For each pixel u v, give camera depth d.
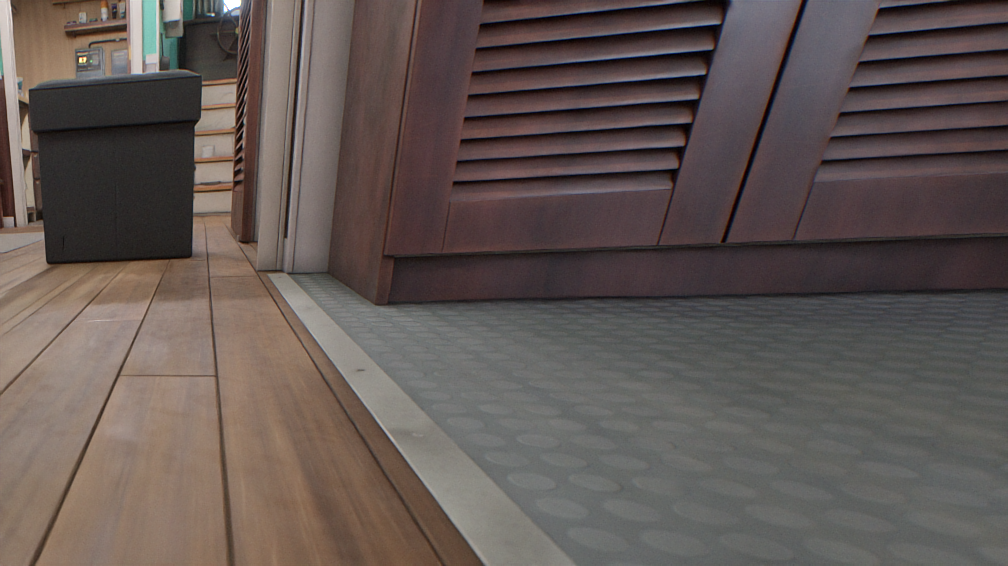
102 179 1.593
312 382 0.570
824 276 0.799
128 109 1.511
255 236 2.018
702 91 0.717
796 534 0.299
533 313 0.787
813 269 0.798
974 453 0.366
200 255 1.704
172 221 1.613
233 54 5.770
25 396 0.579
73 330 0.850
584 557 0.291
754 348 0.590
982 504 0.314
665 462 0.378
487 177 0.793
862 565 0.273
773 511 0.319
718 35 0.696
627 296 0.852
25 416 0.525
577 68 0.739
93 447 0.452
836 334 0.619
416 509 0.342
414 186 0.811
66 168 1.593
